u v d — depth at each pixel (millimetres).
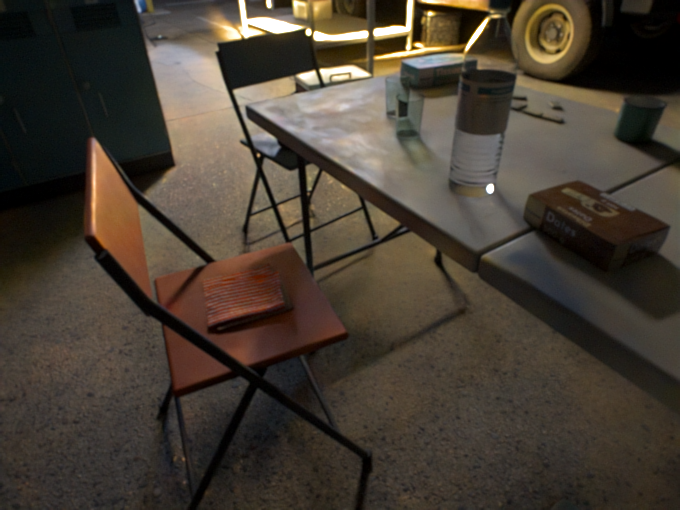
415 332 1585
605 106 3415
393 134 1098
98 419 1337
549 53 3969
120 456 1240
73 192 2520
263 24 5409
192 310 1018
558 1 3649
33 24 2067
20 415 1356
